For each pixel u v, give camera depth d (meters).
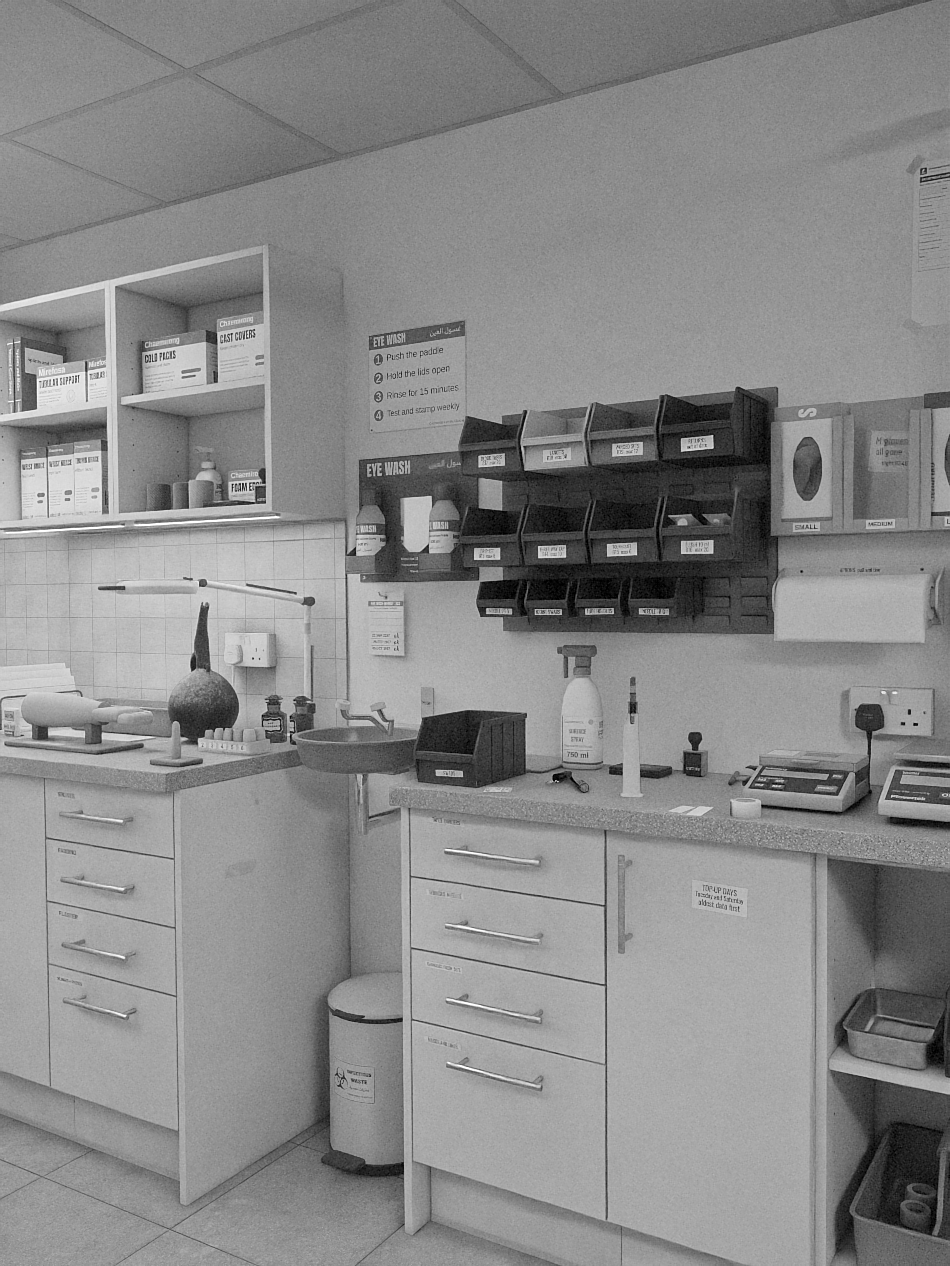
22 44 2.122
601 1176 1.945
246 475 2.679
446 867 2.096
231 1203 2.285
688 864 1.843
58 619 3.272
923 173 1.999
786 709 2.160
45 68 2.218
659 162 2.262
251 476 2.671
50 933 2.476
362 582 2.684
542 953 1.993
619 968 1.915
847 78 2.064
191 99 2.360
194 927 2.287
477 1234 2.160
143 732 2.826
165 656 3.042
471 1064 2.080
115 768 2.290
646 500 2.278
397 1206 2.270
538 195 2.409
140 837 2.314
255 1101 2.451
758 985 1.787
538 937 1.977
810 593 2.027
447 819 2.091
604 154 2.325
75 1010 2.440
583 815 1.897
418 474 2.586
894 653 2.052
